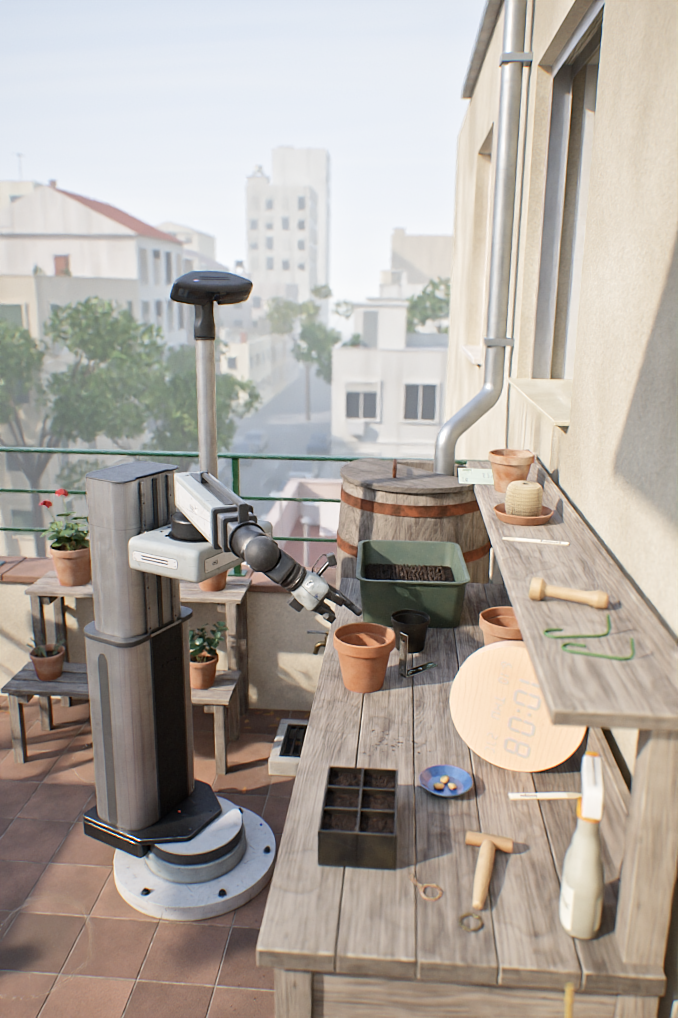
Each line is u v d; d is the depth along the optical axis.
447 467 2.830
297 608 1.731
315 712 1.660
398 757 1.505
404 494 2.550
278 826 2.666
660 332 1.224
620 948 1.066
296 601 1.727
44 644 3.018
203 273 2.161
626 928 1.042
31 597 3.082
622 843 1.186
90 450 3.284
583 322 1.759
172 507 2.323
